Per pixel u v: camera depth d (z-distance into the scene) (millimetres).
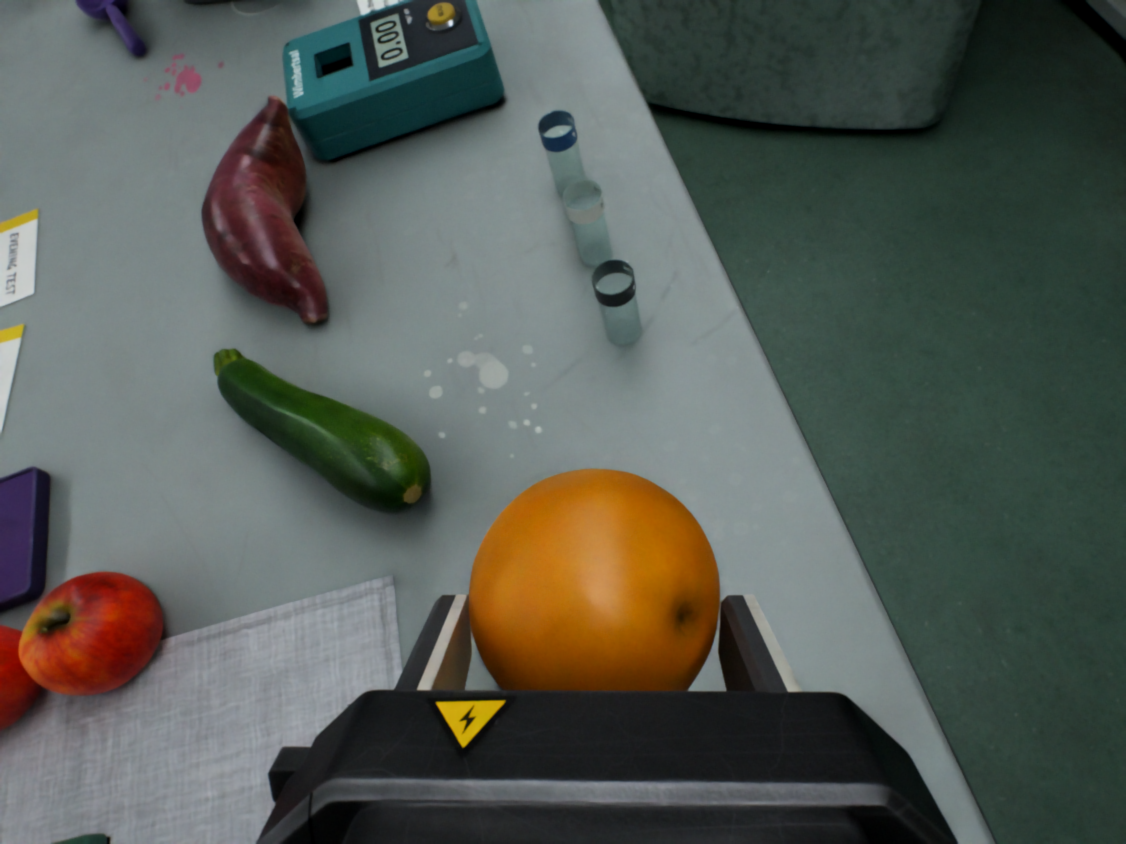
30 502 493
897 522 1255
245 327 545
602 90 589
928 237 1498
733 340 463
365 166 600
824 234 1549
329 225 577
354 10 703
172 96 694
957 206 1519
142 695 428
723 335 466
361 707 133
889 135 1636
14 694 408
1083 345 1335
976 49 1703
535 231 535
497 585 180
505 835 109
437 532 441
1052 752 1067
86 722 426
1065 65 1633
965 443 1294
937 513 1249
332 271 554
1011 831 1035
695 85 1655
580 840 108
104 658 395
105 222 629
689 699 133
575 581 171
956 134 1603
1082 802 1035
